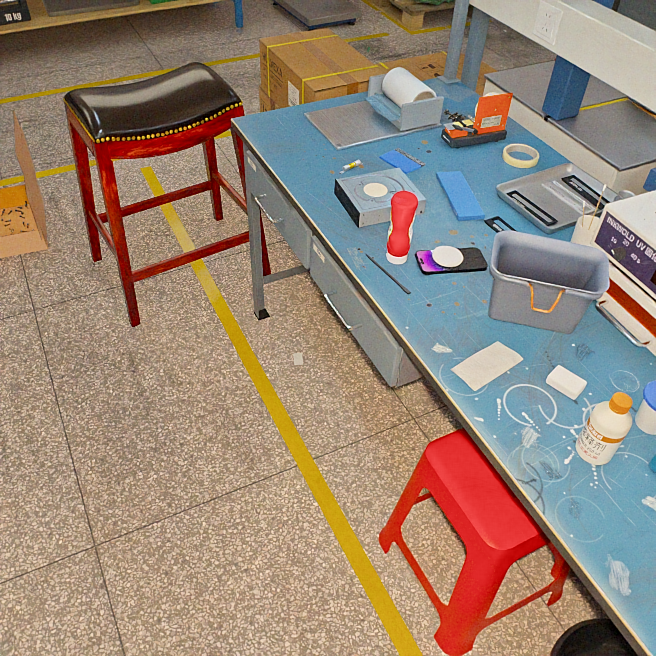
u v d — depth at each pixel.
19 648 1.520
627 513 0.980
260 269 2.211
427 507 1.820
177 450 1.927
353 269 1.361
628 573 0.913
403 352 1.313
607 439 0.986
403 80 1.773
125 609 1.595
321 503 1.818
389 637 1.569
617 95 2.009
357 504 1.820
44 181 2.897
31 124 3.254
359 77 2.462
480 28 1.924
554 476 1.023
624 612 0.874
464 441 1.429
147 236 2.638
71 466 1.876
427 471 1.411
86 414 2.007
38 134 3.186
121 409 2.025
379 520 1.788
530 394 1.139
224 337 2.256
